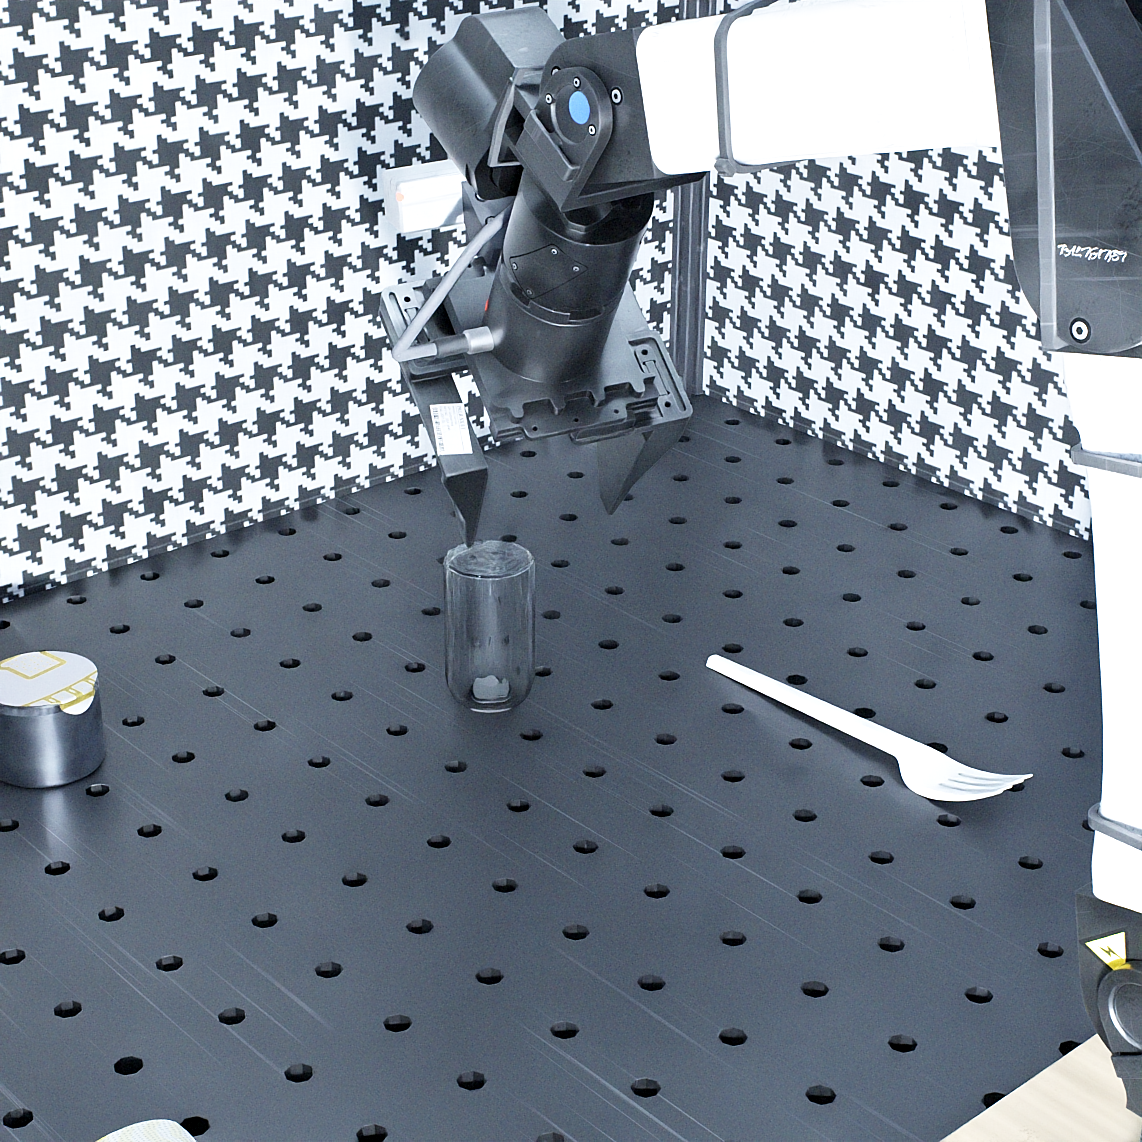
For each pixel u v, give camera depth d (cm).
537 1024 91.5
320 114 132.0
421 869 102.4
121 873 101.9
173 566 133.1
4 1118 85.9
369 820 106.3
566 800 108.2
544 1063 89.1
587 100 81.5
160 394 130.9
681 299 158.2
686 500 143.0
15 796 108.2
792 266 150.6
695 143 79.1
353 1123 85.6
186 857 103.2
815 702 115.5
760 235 152.2
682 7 148.9
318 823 106.0
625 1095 87.3
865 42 72.1
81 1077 88.1
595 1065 89.0
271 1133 85.0
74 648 123.0
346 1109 86.4
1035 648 123.7
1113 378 66.8
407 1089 87.5
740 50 76.7
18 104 118.2
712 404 159.5
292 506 140.8
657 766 111.3
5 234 120.3
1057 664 121.9
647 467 101.8
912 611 128.0
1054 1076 87.0
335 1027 91.2
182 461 133.7
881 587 131.0
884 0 71.3
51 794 108.4
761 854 103.7
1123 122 62.5
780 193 149.5
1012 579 132.1
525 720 115.6
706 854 103.7
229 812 106.9
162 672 120.4
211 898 100.0
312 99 131.2
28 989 93.5
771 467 148.4
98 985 93.8
